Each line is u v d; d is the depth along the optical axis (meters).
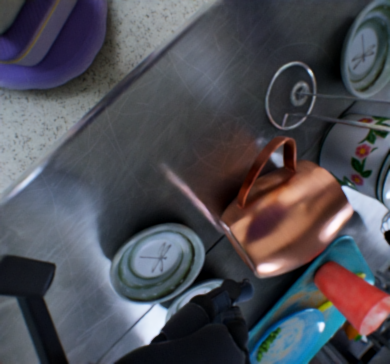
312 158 0.302
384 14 0.248
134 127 0.196
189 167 0.231
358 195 0.382
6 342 0.217
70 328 0.241
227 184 0.259
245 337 0.158
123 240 0.230
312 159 0.303
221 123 0.229
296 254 0.199
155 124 0.202
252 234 0.201
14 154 0.936
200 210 0.256
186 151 0.224
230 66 0.211
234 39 0.204
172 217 0.244
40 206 0.187
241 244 0.205
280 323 0.383
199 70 0.201
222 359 0.144
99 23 0.766
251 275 0.337
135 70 0.191
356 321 0.332
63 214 0.197
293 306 0.416
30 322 0.116
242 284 0.201
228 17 0.195
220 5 0.189
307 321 0.456
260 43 0.215
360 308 0.330
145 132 0.201
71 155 0.183
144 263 0.239
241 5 0.196
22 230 0.188
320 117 0.216
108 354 0.276
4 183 0.957
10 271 0.113
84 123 0.181
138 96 0.188
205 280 0.269
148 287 0.249
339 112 0.292
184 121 0.212
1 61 0.494
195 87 0.205
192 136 0.221
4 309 0.205
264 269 0.204
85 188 0.197
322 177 0.213
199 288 0.287
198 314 0.164
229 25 0.198
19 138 0.924
